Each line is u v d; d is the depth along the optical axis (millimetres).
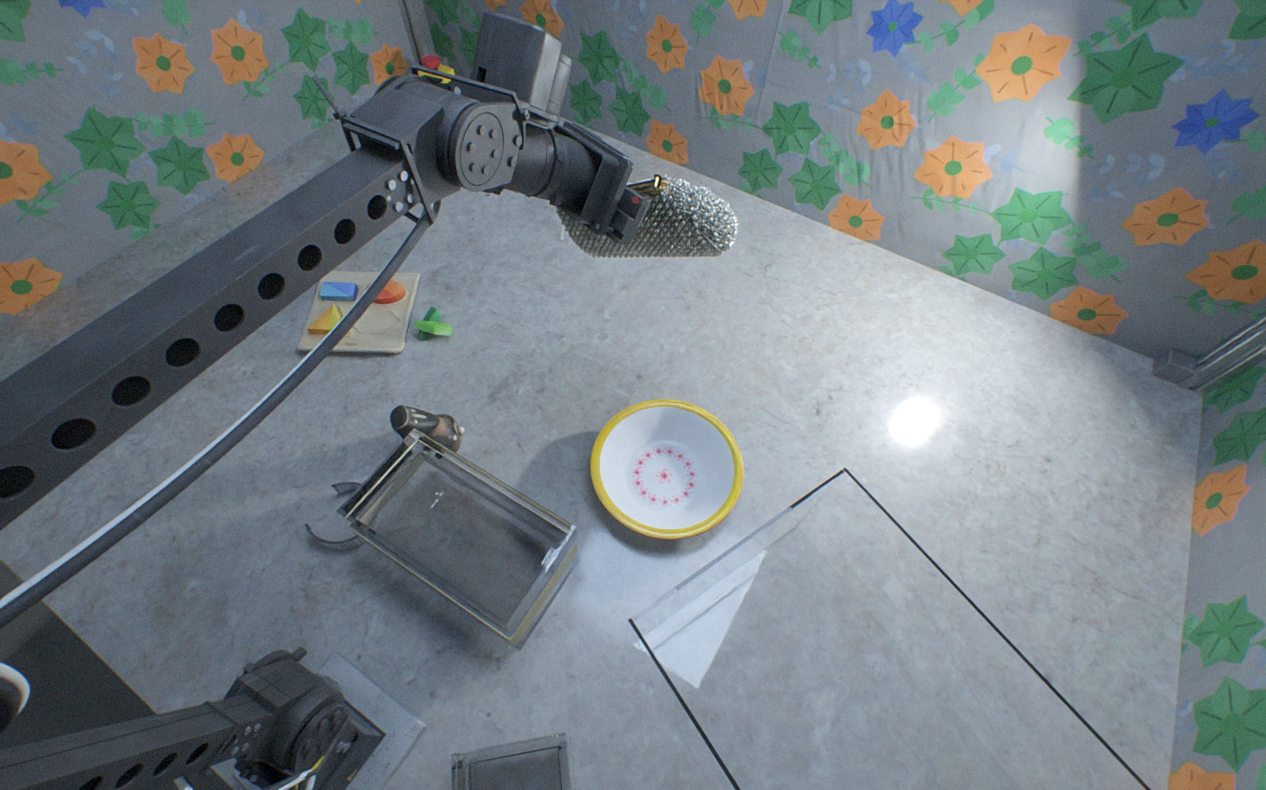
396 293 983
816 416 910
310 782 510
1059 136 835
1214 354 919
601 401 914
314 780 512
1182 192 804
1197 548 796
